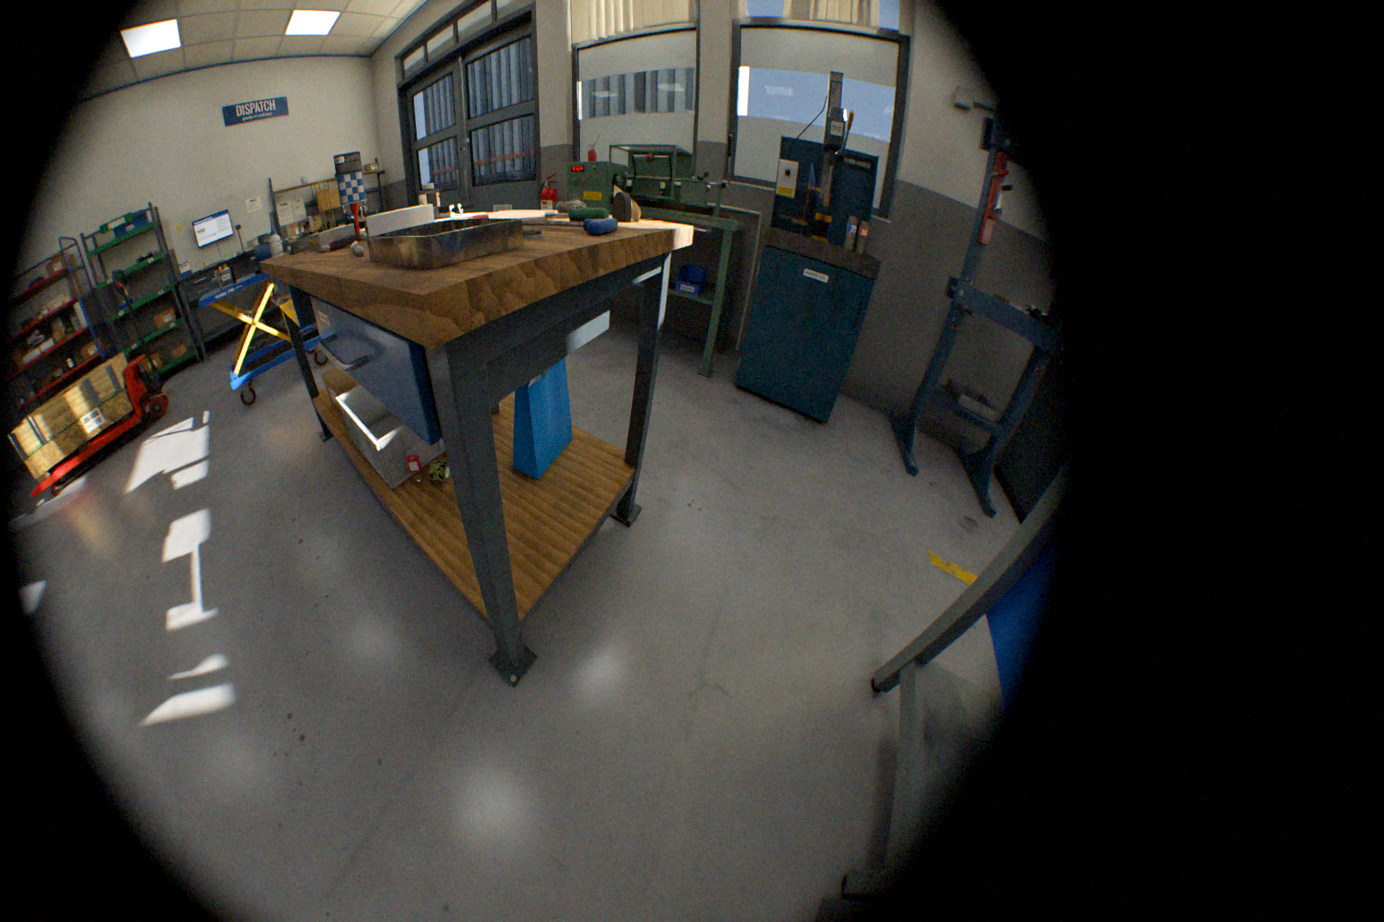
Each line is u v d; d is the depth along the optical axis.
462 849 0.436
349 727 0.615
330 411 1.354
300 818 0.420
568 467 1.039
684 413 1.620
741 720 0.593
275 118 2.810
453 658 0.788
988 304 0.684
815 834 0.338
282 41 2.207
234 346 3.064
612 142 2.245
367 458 1.072
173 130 1.892
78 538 0.837
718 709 0.628
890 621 0.650
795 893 0.263
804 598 0.803
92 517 0.973
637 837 0.442
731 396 1.730
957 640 0.496
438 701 0.696
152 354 2.332
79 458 1.192
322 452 1.481
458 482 0.429
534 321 0.412
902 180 0.991
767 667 0.678
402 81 3.226
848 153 1.130
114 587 0.720
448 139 3.379
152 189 1.954
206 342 3.042
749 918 0.259
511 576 0.567
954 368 1.081
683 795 0.494
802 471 1.232
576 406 1.705
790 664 0.666
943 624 0.368
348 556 1.031
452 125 3.224
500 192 3.223
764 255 1.384
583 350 2.224
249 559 0.974
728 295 1.878
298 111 2.997
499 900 0.359
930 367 1.050
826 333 1.296
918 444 1.260
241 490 1.258
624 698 0.690
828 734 0.495
